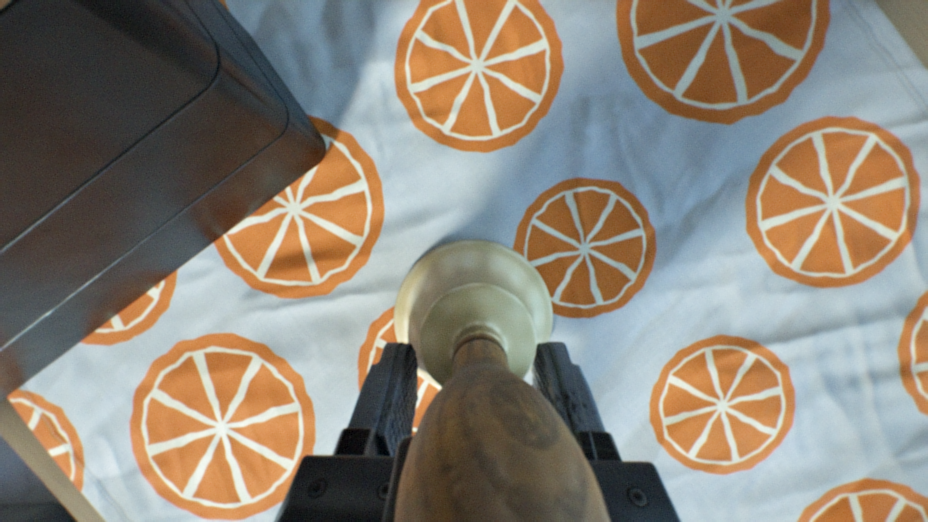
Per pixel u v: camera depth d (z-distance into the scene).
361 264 0.173
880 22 0.160
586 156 0.167
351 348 0.176
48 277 0.120
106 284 0.145
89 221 0.109
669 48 0.163
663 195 0.168
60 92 0.073
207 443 0.181
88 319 0.161
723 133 0.165
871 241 0.167
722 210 0.167
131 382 0.180
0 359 0.145
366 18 0.166
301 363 0.177
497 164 0.169
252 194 0.154
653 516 0.075
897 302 0.168
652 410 0.175
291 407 0.179
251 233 0.174
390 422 0.109
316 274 0.174
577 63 0.165
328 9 0.166
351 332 0.176
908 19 0.161
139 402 0.181
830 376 0.171
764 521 0.177
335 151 0.170
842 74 0.162
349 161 0.170
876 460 0.173
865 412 0.172
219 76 0.095
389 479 0.084
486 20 0.164
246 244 0.174
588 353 0.173
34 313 0.133
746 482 0.176
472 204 0.170
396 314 0.167
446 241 0.171
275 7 0.166
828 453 0.174
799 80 0.163
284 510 0.079
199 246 0.165
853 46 0.161
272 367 0.178
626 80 0.165
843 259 0.167
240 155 0.126
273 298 0.176
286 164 0.150
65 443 0.183
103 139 0.088
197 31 0.086
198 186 0.127
